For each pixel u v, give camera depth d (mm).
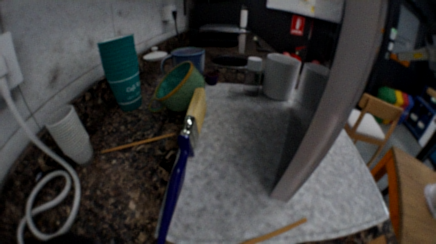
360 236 106
